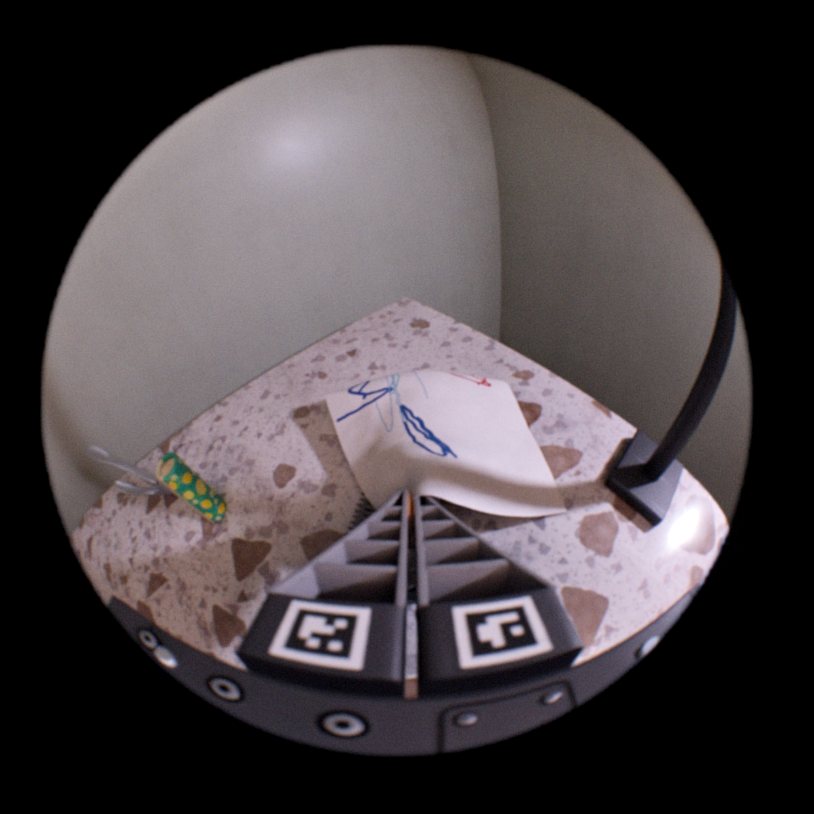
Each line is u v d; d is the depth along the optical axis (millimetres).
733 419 256
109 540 185
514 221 539
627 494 158
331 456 237
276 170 281
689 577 92
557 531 165
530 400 244
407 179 397
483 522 181
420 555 81
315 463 235
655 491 149
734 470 252
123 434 310
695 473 400
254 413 287
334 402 244
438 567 74
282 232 341
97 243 158
